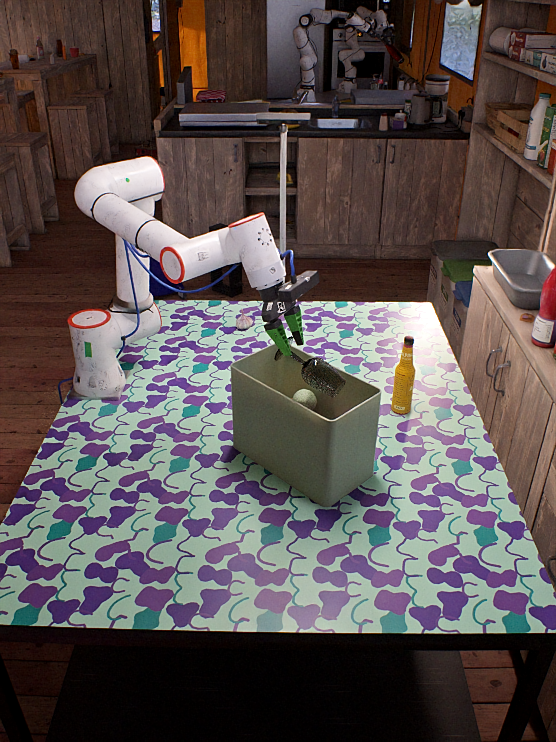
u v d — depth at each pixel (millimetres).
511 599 1264
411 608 1249
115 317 1842
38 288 4461
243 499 1514
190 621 1224
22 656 2030
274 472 1587
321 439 1407
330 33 6924
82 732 1594
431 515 1468
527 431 1899
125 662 1767
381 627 1212
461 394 1893
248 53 7213
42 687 1940
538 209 3169
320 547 1386
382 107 4908
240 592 1284
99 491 1536
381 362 2049
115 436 1720
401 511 1479
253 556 1365
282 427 1496
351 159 4510
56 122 6564
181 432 1736
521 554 1365
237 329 2239
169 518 1460
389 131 4424
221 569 1334
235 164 4541
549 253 2381
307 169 4551
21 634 1227
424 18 6053
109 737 1584
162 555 1366
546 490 1753
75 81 7958
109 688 1700
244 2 6949
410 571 1328
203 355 2087
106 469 1605
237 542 1399
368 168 4539
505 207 3530
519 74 3183
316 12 5558
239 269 4286
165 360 2060
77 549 1379
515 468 1994
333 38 6555
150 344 2149
